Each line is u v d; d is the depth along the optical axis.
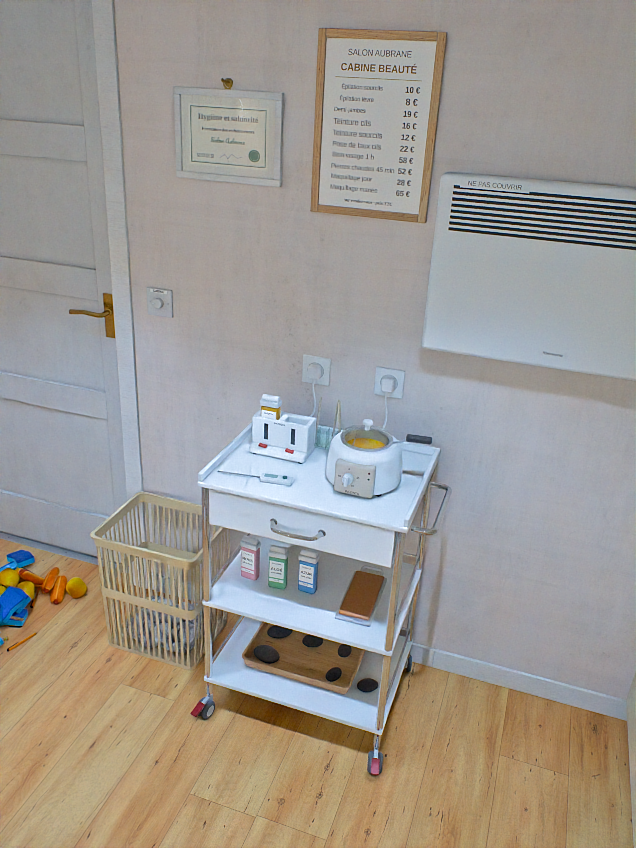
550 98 1.682
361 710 2.069
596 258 1.704
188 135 1.994
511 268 1.776
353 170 1.881
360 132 1.838
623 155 1.679
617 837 1.906
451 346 1.902
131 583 2.288
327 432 2.145
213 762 2.055
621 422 1.918
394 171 1.848
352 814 1.930
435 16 1.695
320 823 1.902
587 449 1.976
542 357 1.835
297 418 2.004
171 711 2.212
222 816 1.907
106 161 2.101
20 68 2.190
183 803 1.936
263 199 2.003
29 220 2.390
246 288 2.125
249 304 2.142
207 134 1.975
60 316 2.500
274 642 2.297
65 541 2.906
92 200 2.268
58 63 2.144
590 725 2.239
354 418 2.174
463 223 1.771
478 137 1.764
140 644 2.459
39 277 2.448
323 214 1.964
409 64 1.741
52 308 2.498
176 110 1.969
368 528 1.759
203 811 1.918
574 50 1.630
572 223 1.691
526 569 2.181
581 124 1.682
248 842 1.846
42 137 2.241
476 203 1.742
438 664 2.415
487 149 1.768
